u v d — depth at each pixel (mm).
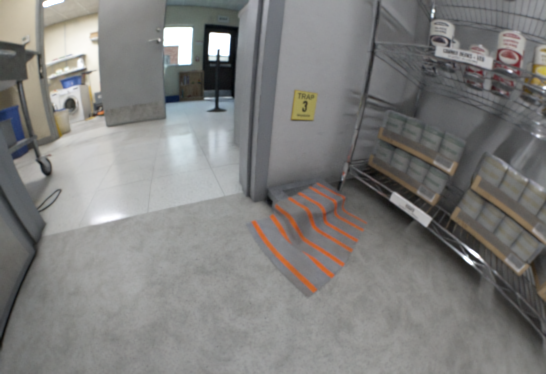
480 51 219
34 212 318
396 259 477
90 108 2883
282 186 670
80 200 537
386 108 794
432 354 217
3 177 175
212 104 3294
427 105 707
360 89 642
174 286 358
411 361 219
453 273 406
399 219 657
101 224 462
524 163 307
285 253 482
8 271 139
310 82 527
